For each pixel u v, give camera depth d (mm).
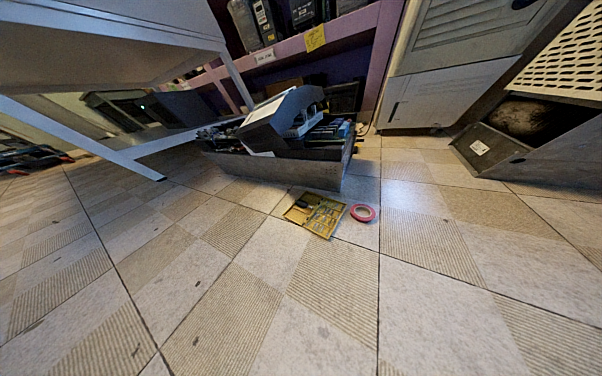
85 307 241
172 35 562
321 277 224
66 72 741
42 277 307
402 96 524
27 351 203
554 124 249
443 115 527
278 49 814
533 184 312
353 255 244
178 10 550
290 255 262
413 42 401
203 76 1187
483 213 272
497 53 365
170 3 527
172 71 1012
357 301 193
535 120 279
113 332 206
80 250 359
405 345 155
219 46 724
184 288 242
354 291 202
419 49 411
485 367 137
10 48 477
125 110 2092
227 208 410
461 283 192
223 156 464
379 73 739
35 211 598
